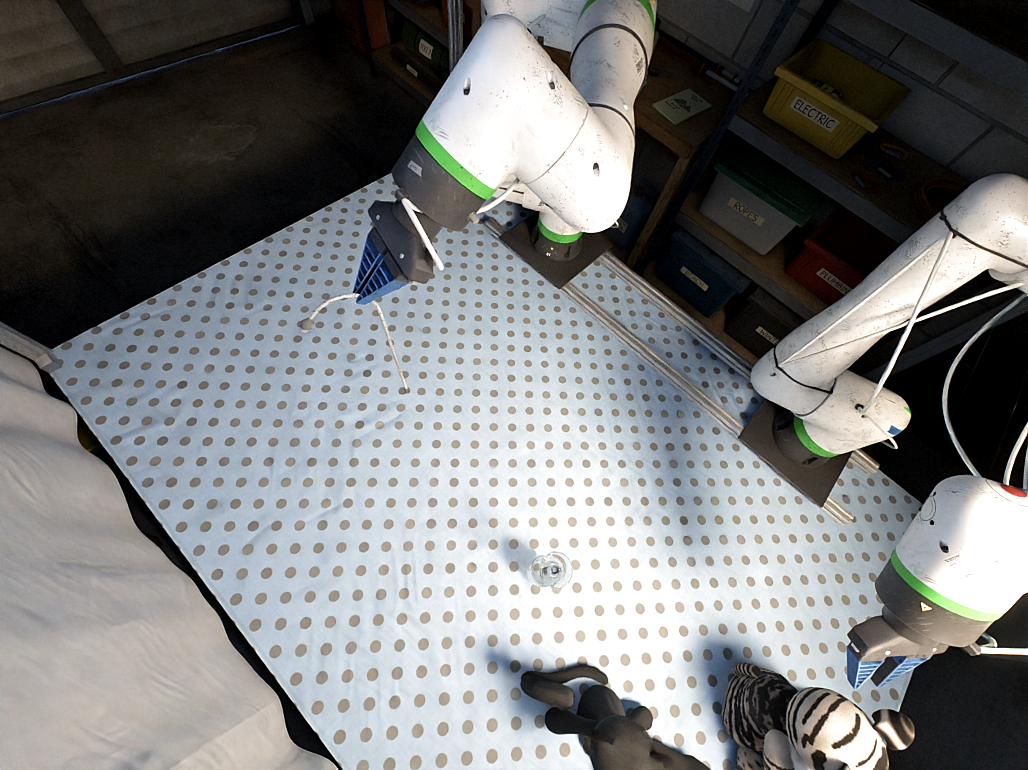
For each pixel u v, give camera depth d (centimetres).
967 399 229.4
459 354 108.8
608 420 106.5
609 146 44.6
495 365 108.9
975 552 43.5
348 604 82.2
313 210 224.3
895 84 136.3
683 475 102.9
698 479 103.0
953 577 45.4
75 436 87.9
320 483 91.0
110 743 45.2
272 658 77.0
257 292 108.6
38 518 62.4
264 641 77.9
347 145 248.4
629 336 115.4
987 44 96.8
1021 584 42.7
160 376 96.1
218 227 211.6
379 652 79.6
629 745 59.3
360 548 86.6
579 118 41.9
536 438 101.9
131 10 232.5
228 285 108.4
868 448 207.5
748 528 99.4
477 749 75.4
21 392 79.0
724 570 94.6
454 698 78.1
